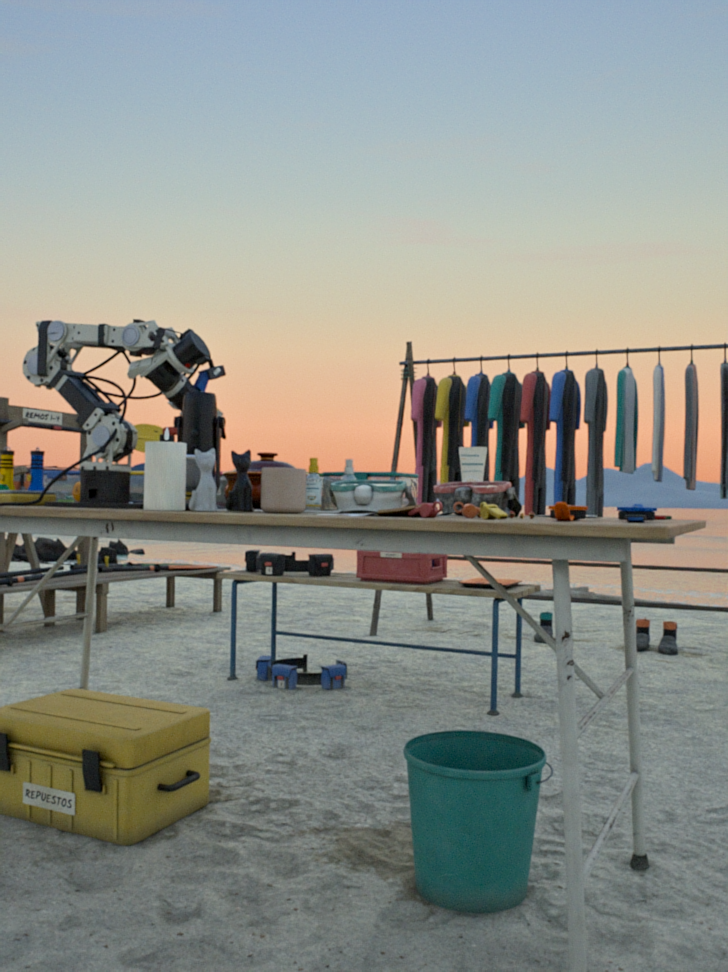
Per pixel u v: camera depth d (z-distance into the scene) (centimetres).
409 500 166.7
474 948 141.2
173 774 193.7
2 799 194.6
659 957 138.2
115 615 536.8
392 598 668.2
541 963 136.4
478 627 519.5
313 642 452.6
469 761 177.2
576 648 448.2
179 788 189.5
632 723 174.8
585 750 260.0
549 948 141.3
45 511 158.8
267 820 198.0
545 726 288.2
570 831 119.9
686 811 207.3
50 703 208.6
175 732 194.4
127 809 180.0
